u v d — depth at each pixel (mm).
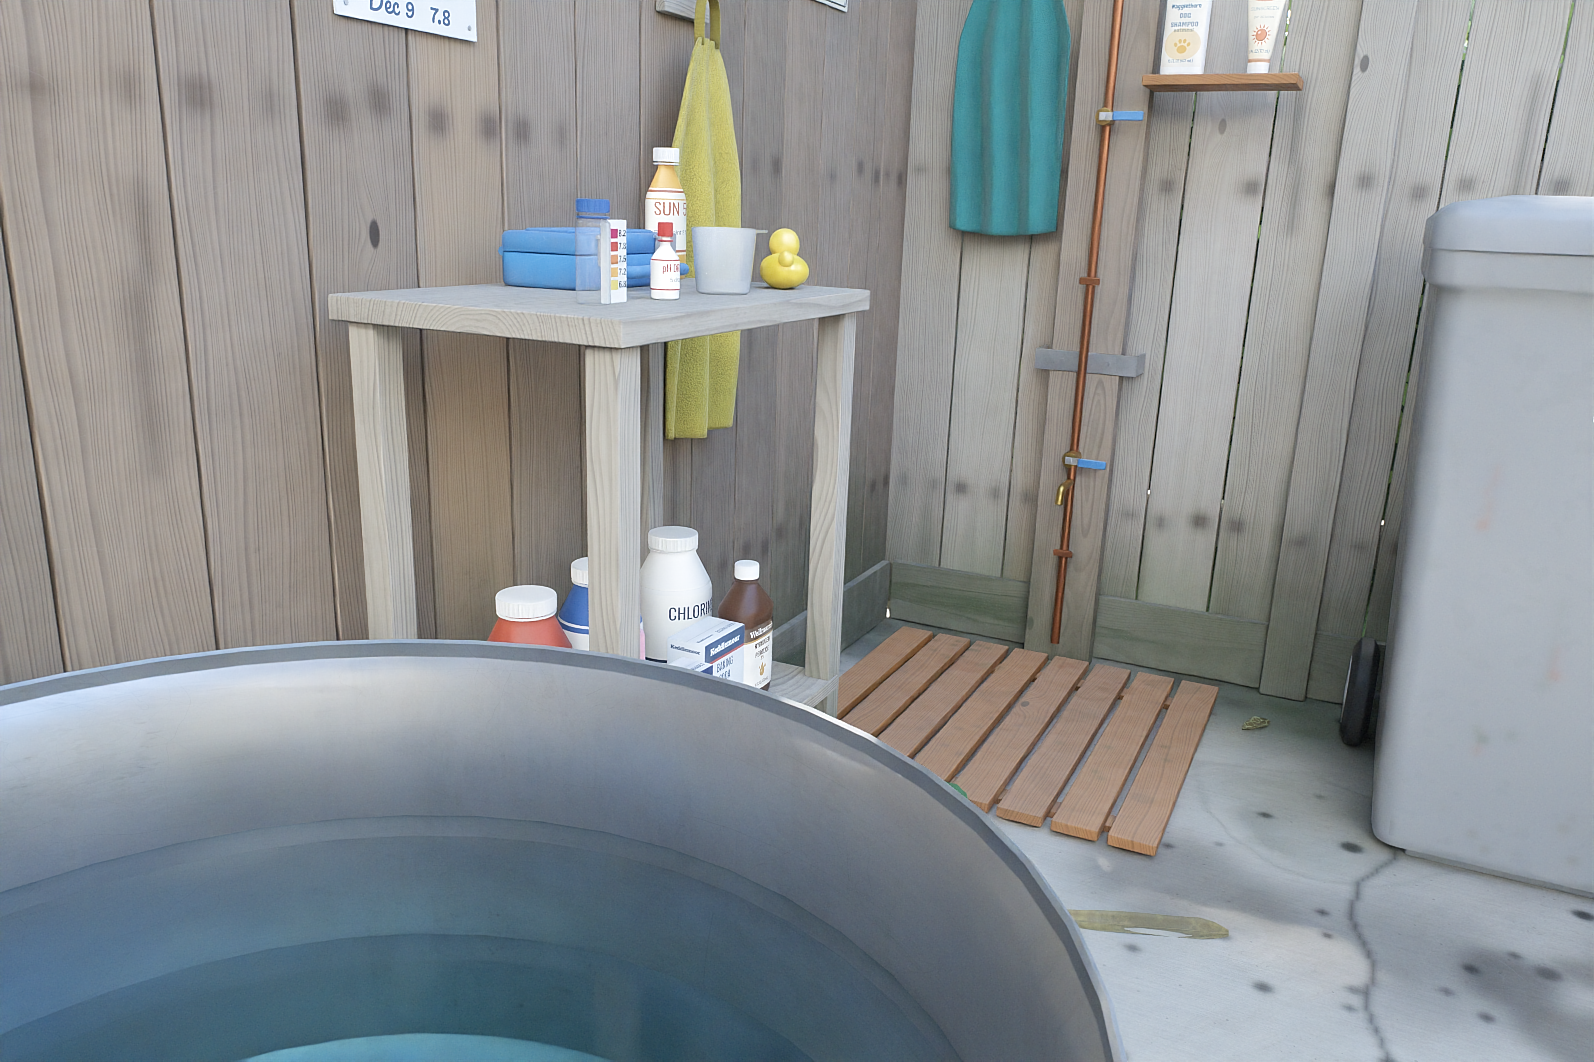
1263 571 2387
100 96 958
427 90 1272
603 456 1051
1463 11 2029
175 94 1016
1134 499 2469
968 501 2633
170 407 1055
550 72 1445
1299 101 2170
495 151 1380
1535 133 2024
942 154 2484
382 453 1171
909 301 2589
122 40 967
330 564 1250
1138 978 1494
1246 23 2180
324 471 1231
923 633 2595
